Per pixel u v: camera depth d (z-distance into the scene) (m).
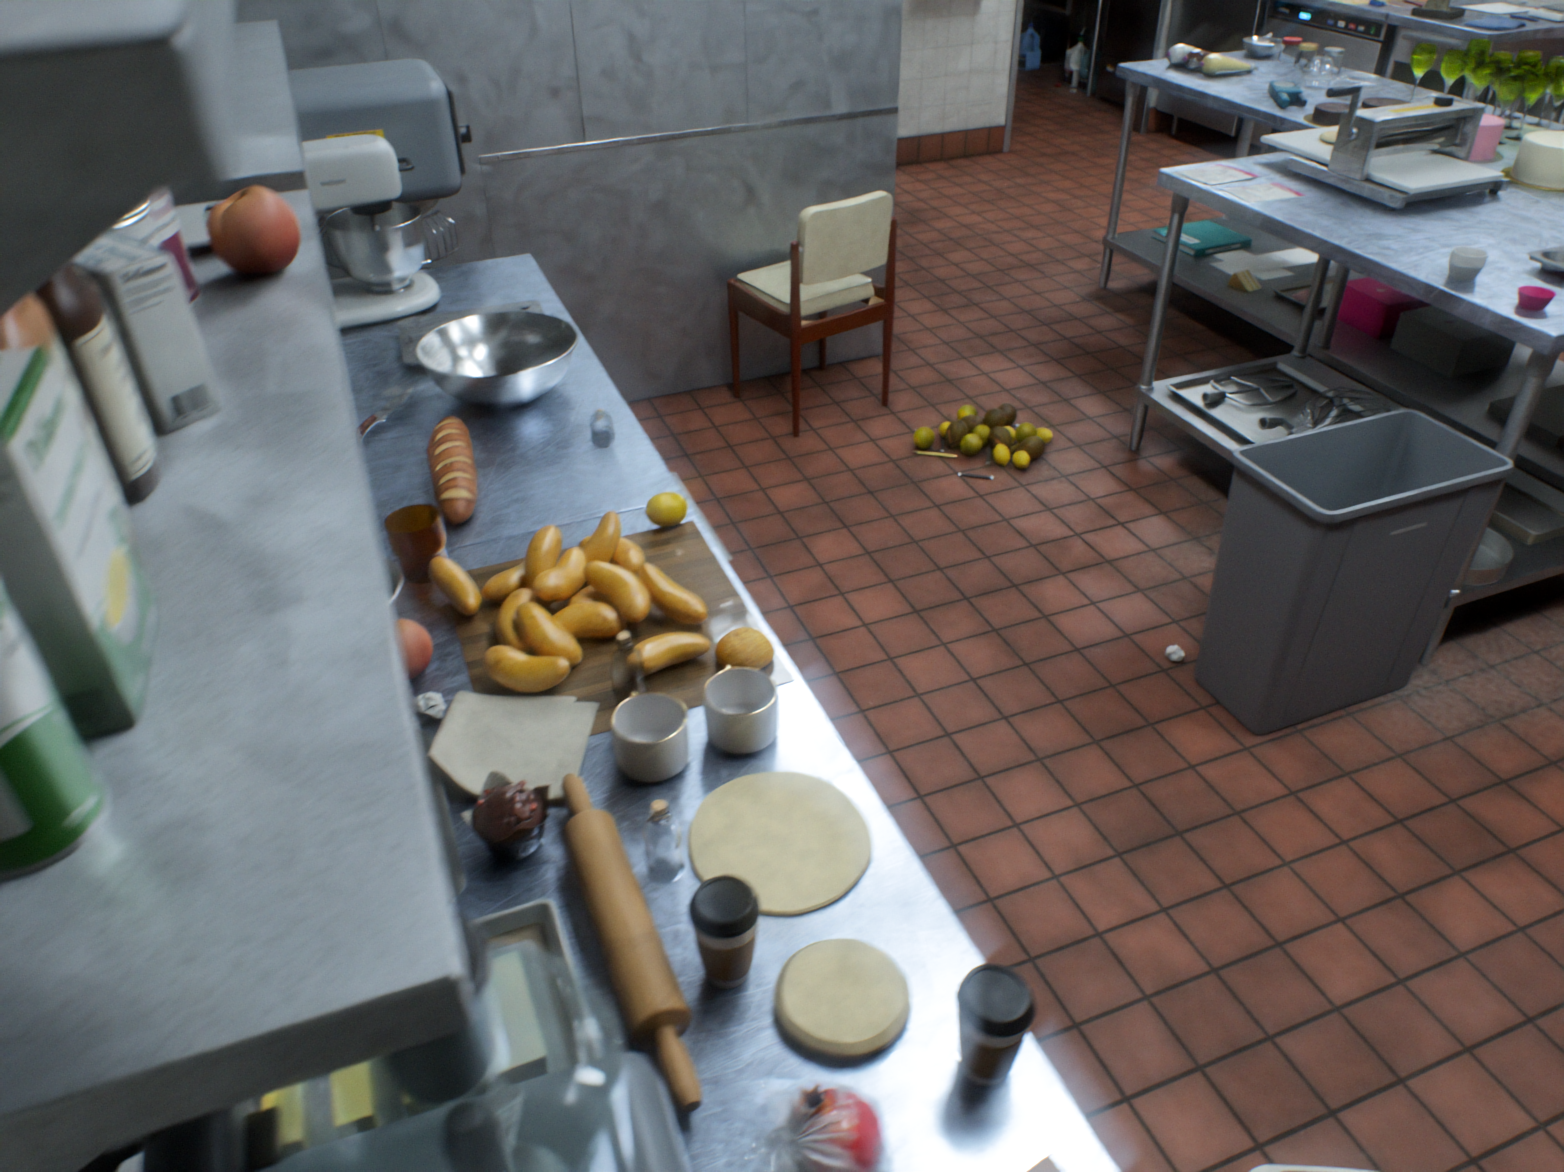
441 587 1.568
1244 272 4.301
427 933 0.463
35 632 0.521
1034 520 3.408
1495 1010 2.042
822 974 1.065
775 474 3.659
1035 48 8.412
